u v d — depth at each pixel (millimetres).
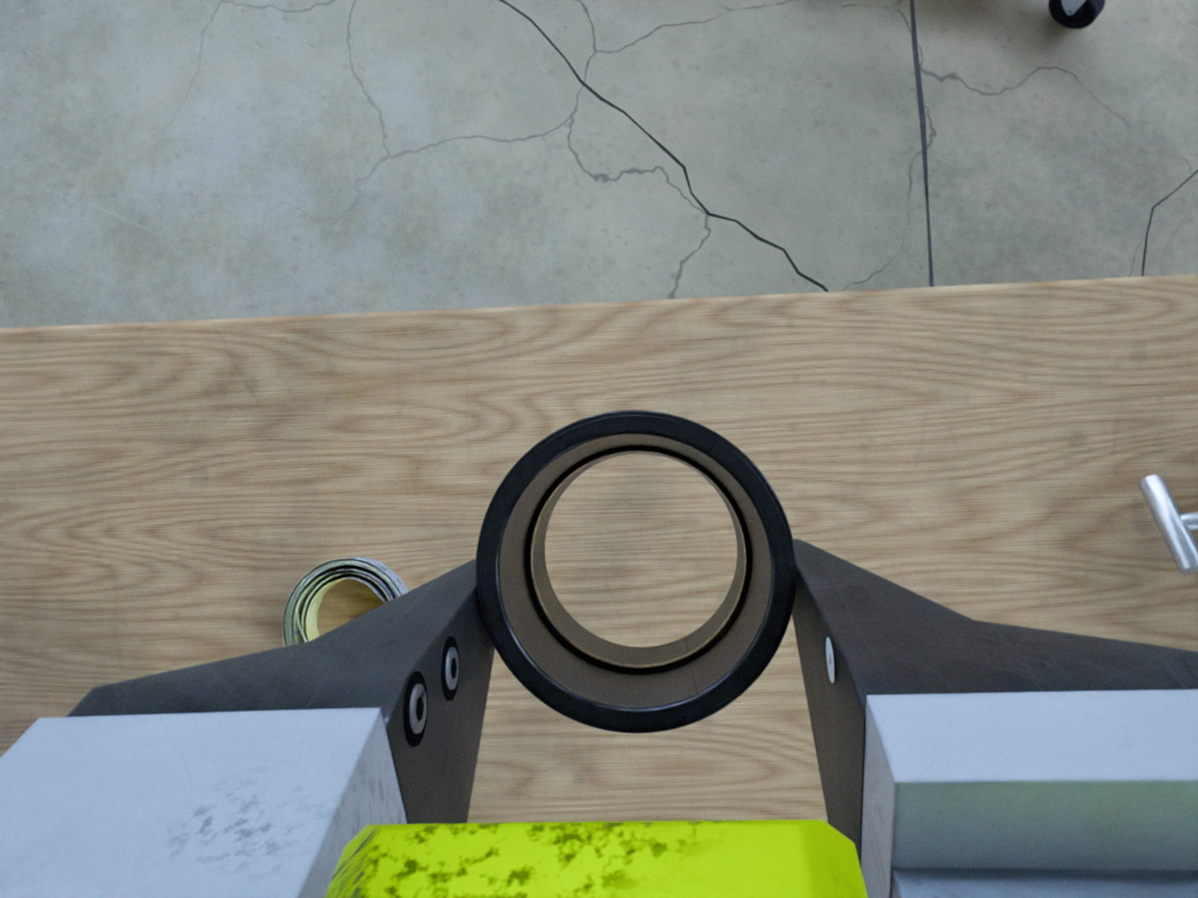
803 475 419
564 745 410
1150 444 416
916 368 422
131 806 80
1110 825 74
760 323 426
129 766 85
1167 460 415
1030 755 76
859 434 420
